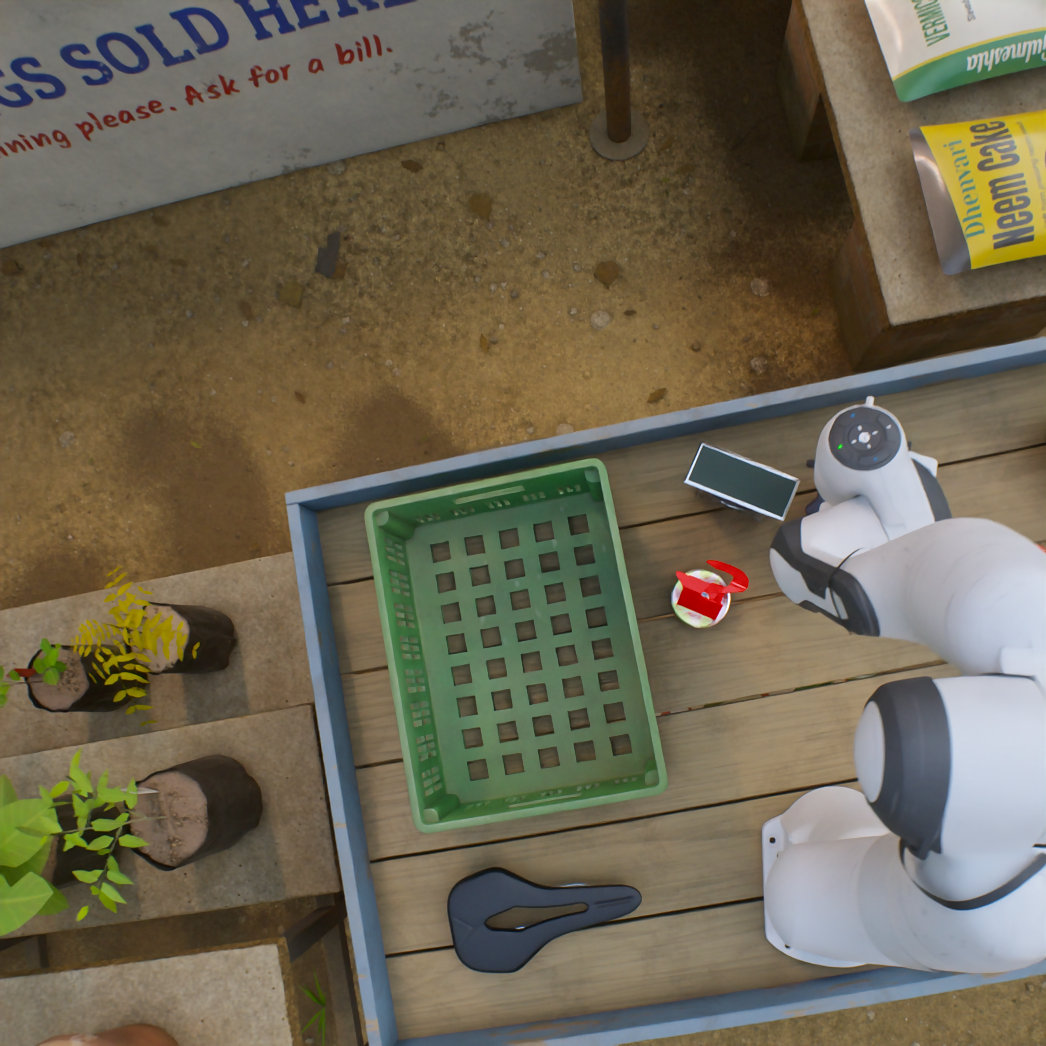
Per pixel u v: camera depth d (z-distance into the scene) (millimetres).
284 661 1749
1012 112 1605
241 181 2283
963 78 1562
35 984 1194
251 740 1470
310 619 1264
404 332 2202
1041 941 606
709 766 1247
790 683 1250
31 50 1717
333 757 1234
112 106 1921
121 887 1463
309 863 1432
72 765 1112
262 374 2231
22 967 2101
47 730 1787
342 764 1253
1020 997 1843
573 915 1199
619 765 1250
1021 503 1245
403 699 1148
